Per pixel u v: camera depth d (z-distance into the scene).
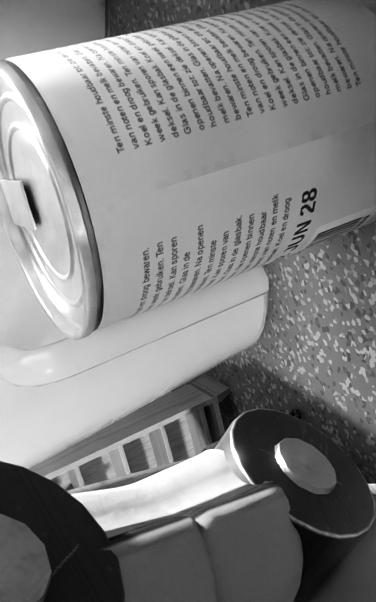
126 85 0.152
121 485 0.050
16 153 0.179
